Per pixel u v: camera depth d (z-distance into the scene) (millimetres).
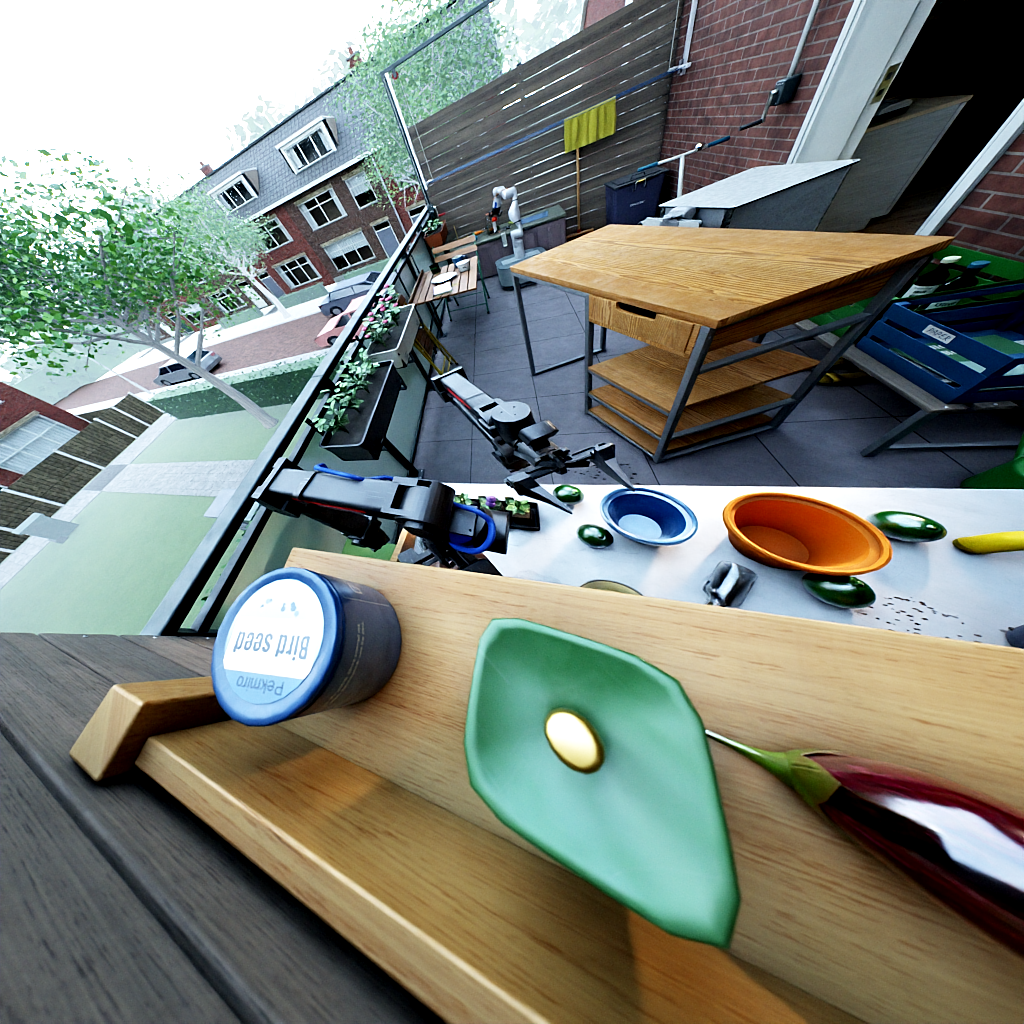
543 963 121
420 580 321
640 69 2544
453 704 241
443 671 259
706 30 2097
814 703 182
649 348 1393
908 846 127
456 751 222
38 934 118
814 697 184
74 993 104
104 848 160
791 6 1530
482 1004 109
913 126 1626
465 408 780
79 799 183
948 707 166
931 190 2045
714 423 1226
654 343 1006
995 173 1010
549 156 3106
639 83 2607
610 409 1498
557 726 131
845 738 171
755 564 480
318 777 210
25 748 217
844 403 1307
